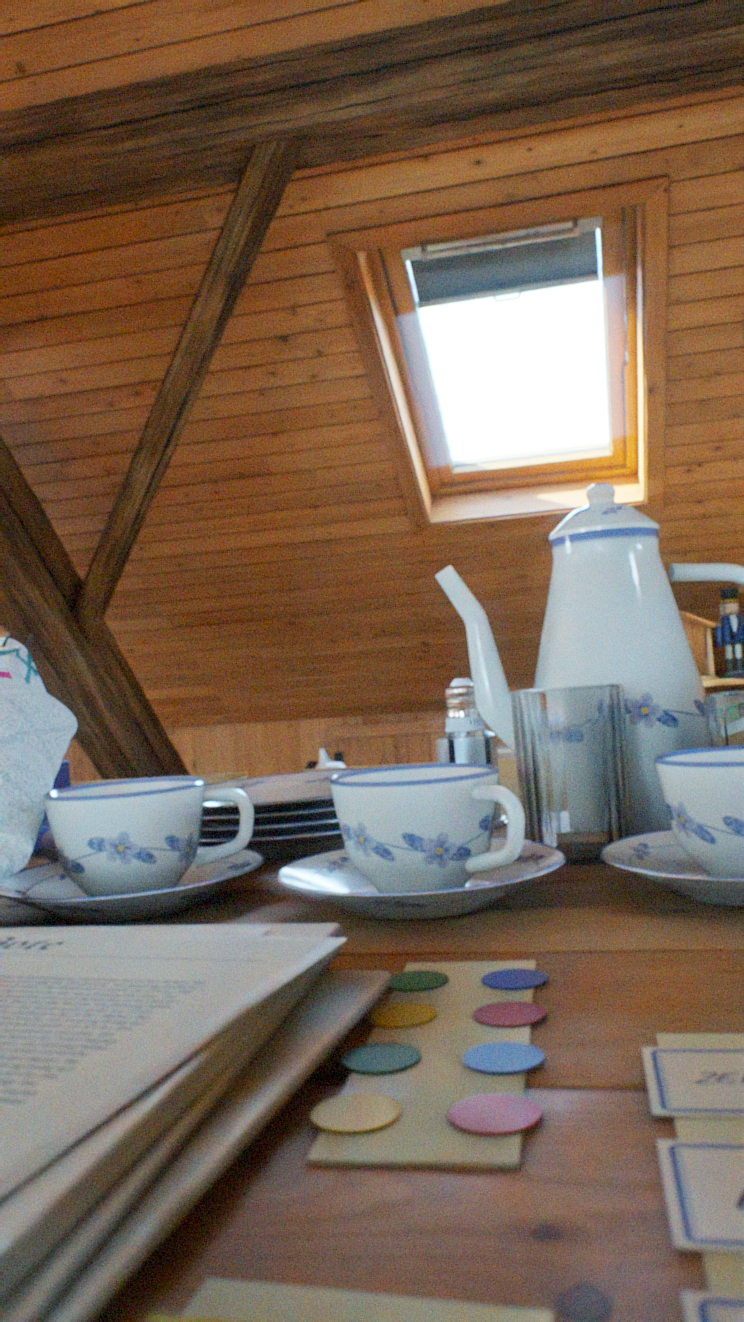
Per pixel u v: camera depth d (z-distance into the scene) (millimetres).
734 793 453
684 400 3189
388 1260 201
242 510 3752
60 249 2857
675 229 2697
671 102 2419
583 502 3632
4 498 3210
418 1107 268
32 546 3352
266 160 2451
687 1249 194
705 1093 262
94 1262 186
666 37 2179
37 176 2512
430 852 477
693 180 2579
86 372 3234
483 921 467
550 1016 334
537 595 4087
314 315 2997
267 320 3022
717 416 3236
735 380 3110
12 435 3492
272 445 3460
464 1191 225
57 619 3466
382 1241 208
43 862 735
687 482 3496
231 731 5144
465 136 2458
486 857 477
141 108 2448
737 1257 191
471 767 539
